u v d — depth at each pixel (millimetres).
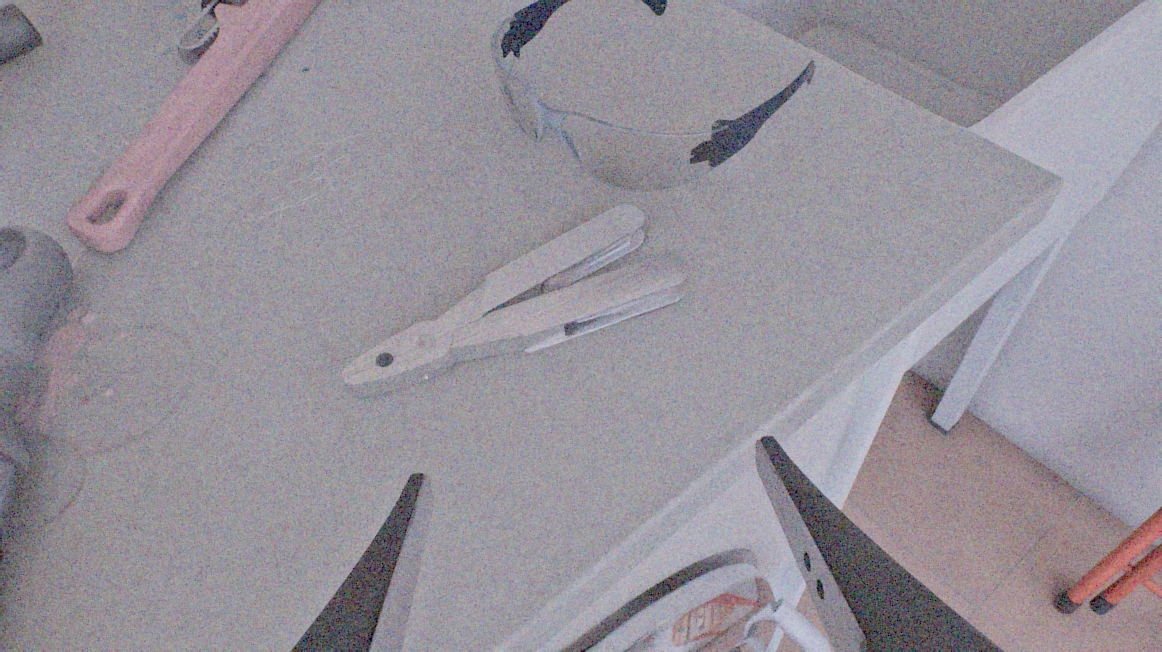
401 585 153
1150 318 944
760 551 637
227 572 262
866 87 403
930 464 1227
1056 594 1093
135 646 249
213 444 294
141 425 301
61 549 271
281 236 362
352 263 348
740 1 895
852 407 543
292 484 281
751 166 371
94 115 431
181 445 295
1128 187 879
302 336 324
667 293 322
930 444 1248
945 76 931
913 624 124
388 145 398
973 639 120
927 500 1190
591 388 299
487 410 295
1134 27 464
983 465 1220
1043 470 1208
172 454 292
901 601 129
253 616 252
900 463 1231
